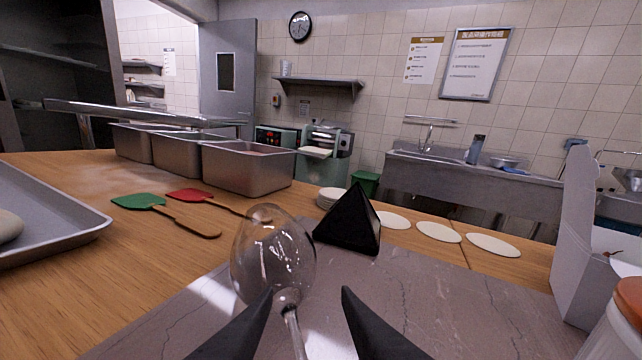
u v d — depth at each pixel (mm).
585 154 209
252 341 68
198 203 389
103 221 258
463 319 208
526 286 276
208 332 163
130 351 144
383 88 2197
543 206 1375
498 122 1874
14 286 181
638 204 1331
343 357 159
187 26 3094
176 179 500
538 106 1746
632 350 74
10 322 153
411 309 212
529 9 1646
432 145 2127
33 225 261
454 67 1912
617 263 178
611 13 1488
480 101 1894
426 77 2020
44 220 274
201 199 392
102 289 189
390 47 2090
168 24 3239
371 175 2203
